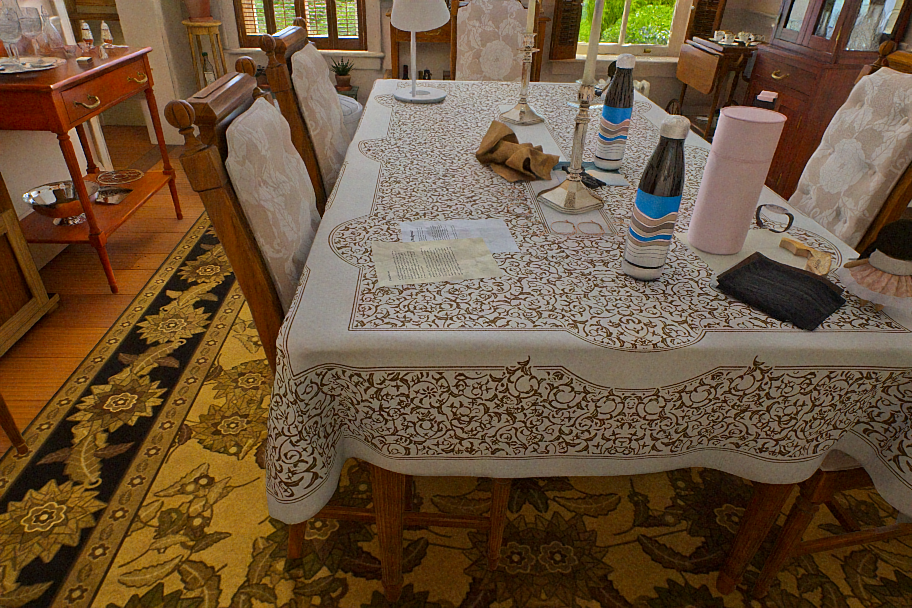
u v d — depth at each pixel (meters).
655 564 1.356
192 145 0.816
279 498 0.872
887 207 1.486
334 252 1.019
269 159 0.965
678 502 1.510
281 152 1.033
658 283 0.965
